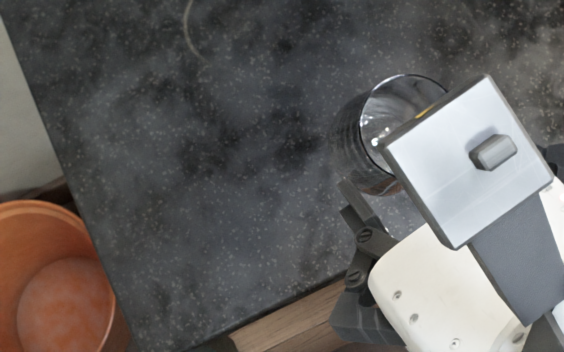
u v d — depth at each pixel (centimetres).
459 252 50.8
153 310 94.6
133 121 97.0
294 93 97.1
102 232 95.6
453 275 50.1
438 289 50.0
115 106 97.2
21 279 172.8
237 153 96.4
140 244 95.4
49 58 97.9
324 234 95.3
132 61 97.7
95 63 97.8
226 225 95.6
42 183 167.9
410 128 36.6
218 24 98.1
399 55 97.4
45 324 174.5
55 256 173.9
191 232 95.5
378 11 98.0
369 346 174.2
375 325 52.8
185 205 95.9
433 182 36.8
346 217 58.2
